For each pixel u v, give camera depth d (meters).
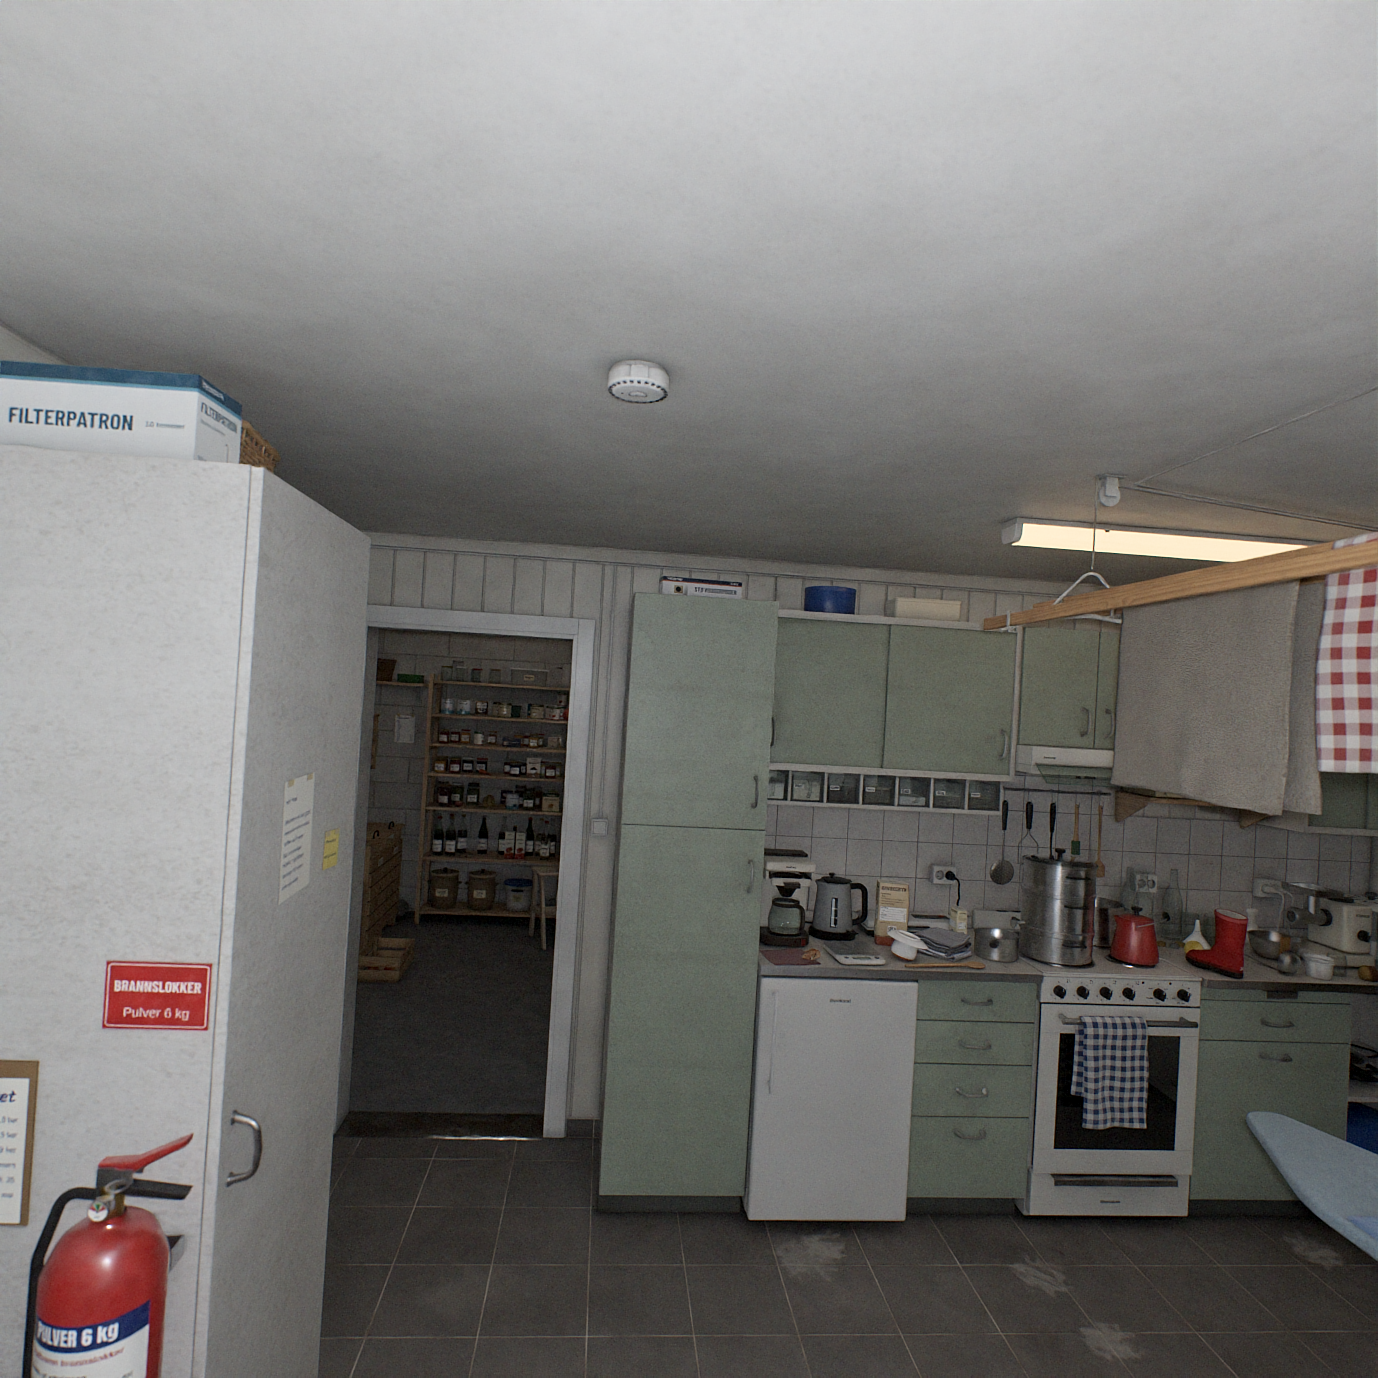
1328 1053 3.122
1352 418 1.570
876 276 1.157
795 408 1.691
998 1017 3.013
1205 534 2.543
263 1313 1.512
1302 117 0.812
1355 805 3.446
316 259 1.202
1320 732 1.249
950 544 2.958
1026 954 3.168
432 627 3.408
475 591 3.436
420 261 1.190
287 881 1.500
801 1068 2.912
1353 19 0.698
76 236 1.177
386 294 1.298
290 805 1.492
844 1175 2.922
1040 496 2.250
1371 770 1.181
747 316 1.300
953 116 0.838
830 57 0.772
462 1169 3.173
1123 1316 2.594
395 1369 2.233
